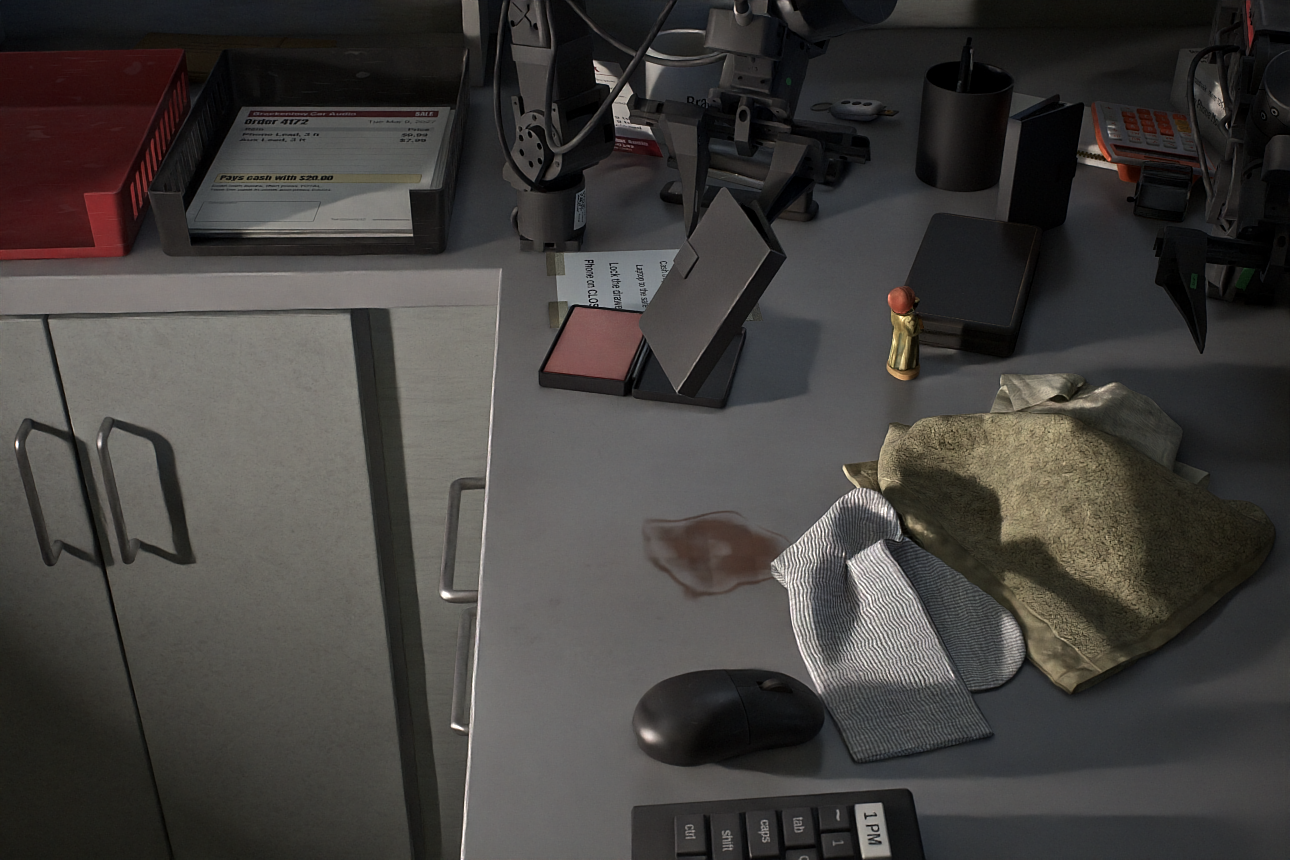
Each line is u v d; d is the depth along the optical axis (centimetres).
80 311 140.5
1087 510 103.6
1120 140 155.2
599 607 102.4
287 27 187.5
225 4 185.6
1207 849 86.1
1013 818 87.8
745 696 90.4
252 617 160.6
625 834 86.7
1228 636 100.4
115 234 139.9
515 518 110.2
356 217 145.6
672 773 90.5
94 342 142.3
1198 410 122.0
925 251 137.4
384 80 168.2
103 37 186.7
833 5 106.8
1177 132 157.8
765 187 109.3
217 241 143.3
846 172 157.0
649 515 110.6
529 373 125.8
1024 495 107.0
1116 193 153.5
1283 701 95.6
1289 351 129.3
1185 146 155.2
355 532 155.3
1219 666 98.1
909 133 165.0
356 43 185.5
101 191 151.7
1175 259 120.3
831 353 128.6
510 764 91.0
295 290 140.3
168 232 139.9
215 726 168.6
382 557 159.7
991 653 98.4
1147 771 90.8
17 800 173.3
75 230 144.9
